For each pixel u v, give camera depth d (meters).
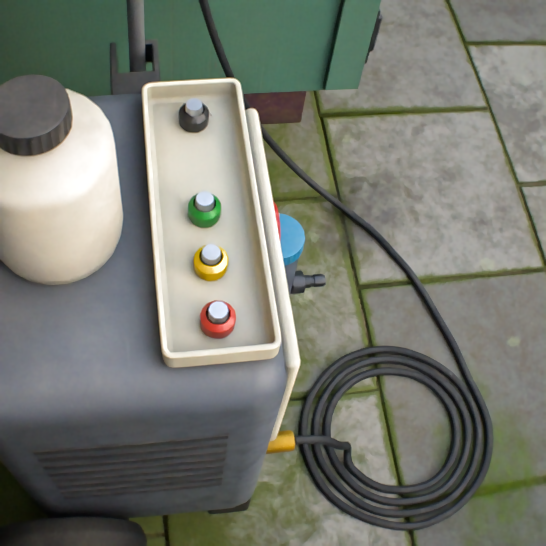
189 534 0.896
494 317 1.085
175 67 1.060
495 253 1.138
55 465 0.611
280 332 0.576
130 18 0.649
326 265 1.101
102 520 0.749
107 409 0.529
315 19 1.020
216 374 0.539
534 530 0.936
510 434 1.000
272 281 0.596
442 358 1.046
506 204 1.185
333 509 0.929
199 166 0.617
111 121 0.636
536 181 1.219
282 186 1.159
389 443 0.980
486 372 1.042
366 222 1.130
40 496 0.706
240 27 1.013
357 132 1.226
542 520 0.943
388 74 1.295
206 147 0.627
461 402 1.005
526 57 1.358
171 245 0.579
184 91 0.643
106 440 0.571
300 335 1.043
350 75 1.114
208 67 1.070
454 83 1.301
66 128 0.467
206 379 0.538
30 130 0.450
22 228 0.487
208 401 0.540
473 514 0.941
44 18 0.942
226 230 0.590
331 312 1.065
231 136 0.635
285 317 0.580
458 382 1.019
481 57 1.344
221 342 0.544
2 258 0.545
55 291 0.555
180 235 0.584
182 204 0.598
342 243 1.122
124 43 1.005
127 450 0.600
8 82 0.467
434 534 0.924
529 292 1.111
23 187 0.466
